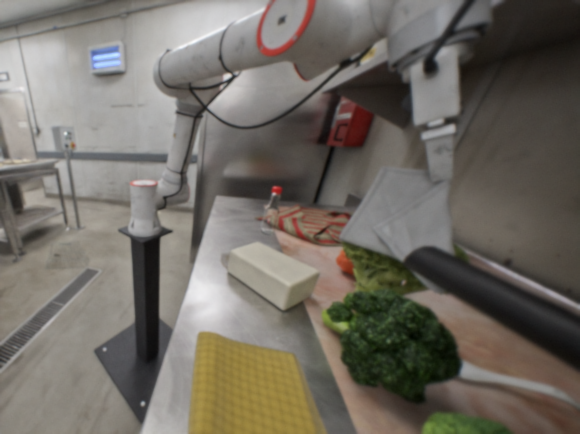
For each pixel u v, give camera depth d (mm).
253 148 1413
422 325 251
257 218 889
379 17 287
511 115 475
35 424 965
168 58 521
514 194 451
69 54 3316
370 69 565
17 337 1389
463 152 563
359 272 412
